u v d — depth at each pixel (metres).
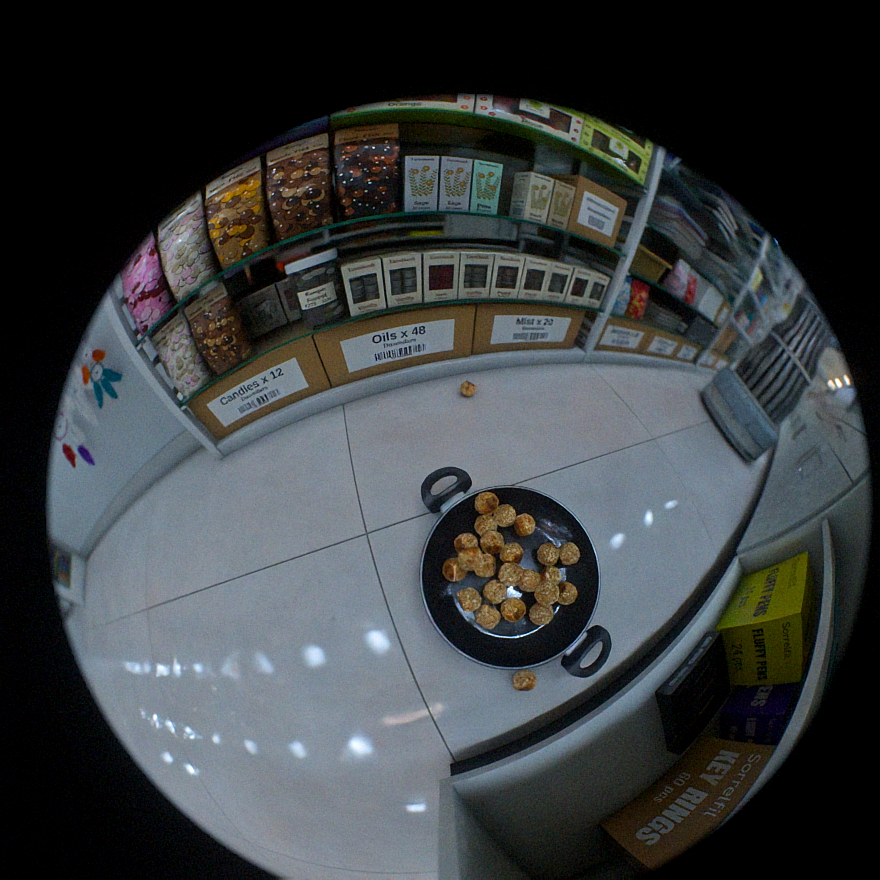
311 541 0.394
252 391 0.388
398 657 0.328
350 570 0.380
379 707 0.289
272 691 0.270
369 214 0.181
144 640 0.207
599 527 0.437
